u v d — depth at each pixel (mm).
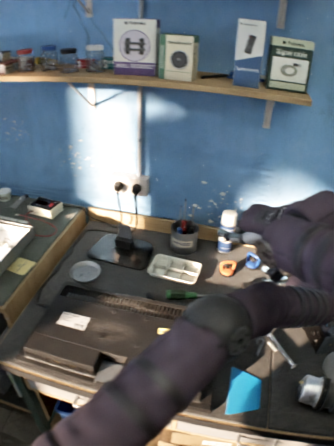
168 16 1066
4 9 1156
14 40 1219
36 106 1357
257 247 488
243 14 1009
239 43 899
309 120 1142
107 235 1454
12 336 1018
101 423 372
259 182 1315
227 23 1037
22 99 1353
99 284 1232
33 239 1332
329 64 1025
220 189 1370
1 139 1483
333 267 342
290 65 915
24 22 1172
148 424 381
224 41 1071
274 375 942
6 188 1576
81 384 903
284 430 804
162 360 422
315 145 1183
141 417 380
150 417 387
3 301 1057
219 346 447
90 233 1482
